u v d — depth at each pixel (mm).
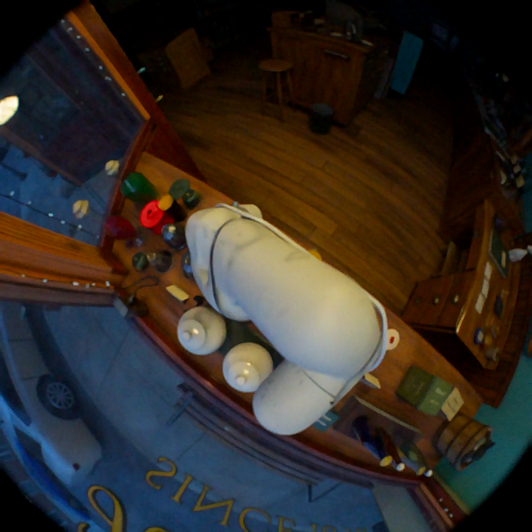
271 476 1328
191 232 276
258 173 1777
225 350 609
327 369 125
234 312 230
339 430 499
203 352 468
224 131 1918
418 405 395
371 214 1596
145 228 761
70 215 2112
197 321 452
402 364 566
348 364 125
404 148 1646
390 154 1655
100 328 1764
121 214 794
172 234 637
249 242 186
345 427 498
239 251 184
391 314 601
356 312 114
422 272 1462
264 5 2722
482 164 816
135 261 690
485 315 647
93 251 636
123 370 1664
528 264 444
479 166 870
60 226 2128
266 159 1792
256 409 188
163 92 2288
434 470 407
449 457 286
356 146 1710
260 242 181
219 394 573
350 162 1690
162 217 669
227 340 613
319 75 1233
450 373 516
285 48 1067
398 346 579
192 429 1501
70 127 1179
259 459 1013
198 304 658
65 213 2149
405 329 584
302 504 1194
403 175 1606
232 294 192
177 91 2172
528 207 435
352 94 1238
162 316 697
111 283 676
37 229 368
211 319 480
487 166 735
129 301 595
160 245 739
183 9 1365
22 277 266
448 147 1573
